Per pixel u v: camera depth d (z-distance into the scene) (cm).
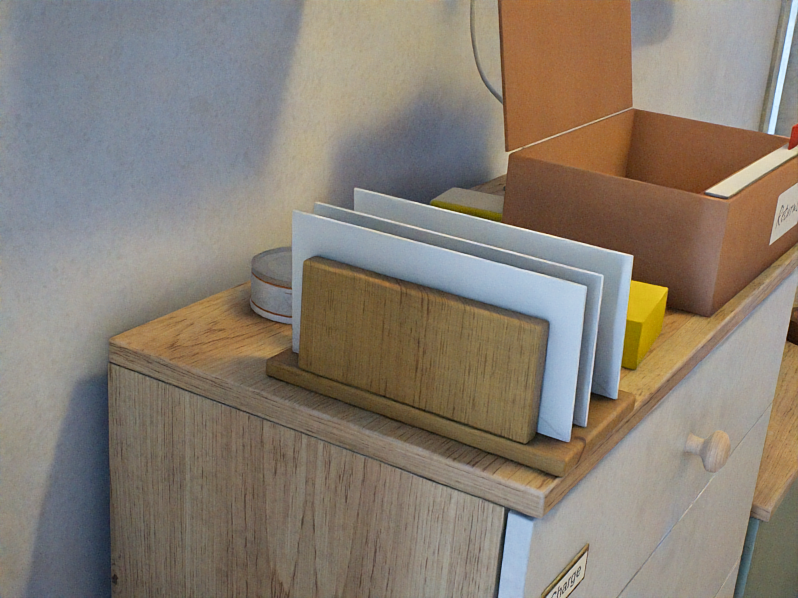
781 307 126.4
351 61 113.6
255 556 88.5
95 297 91.4
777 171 111.6
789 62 252.3
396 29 119.1
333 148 114.7
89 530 97.7
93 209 88.8
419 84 125.8
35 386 88.2
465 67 133.6
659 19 184.1
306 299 82.3
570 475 77.1
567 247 81.1
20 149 81.4
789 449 165.7
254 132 103.4
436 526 78.8
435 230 86.4
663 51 189.4
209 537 90.6
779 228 117.6
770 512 150.6
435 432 79.6
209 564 91.4
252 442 85.5
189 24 92.8
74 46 83.3
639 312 92.6
